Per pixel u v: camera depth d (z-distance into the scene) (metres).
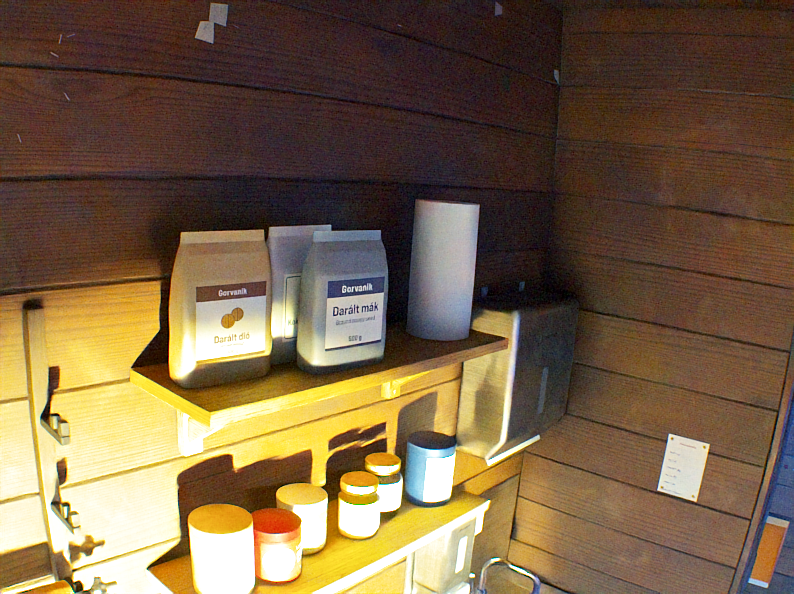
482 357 1.422
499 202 1.476
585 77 1.553
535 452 1.747
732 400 1.388
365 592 1.353
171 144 0.863
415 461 1.216
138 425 0.893
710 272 1.403
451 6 1.245
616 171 1.530
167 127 0.853
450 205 1.113
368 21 1.090
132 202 0.835
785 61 1.224
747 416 1.363
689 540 1.467
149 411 0.904
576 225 1.615
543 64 1.531
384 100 1.154
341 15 1.043
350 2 1.052
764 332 1.327
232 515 0.902
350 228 1.146
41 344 0.743
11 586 0.761
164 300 0.897
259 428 1.065
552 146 1.617
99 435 0.847
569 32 1.564
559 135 1.619
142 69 0.806
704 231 1.402
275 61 0.965
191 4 0.837
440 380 1.419
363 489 1.070
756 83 1.277
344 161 1.109
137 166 0.830
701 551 1.446
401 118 1.194
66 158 0.752
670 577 1.502
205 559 0.857
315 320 0.897
